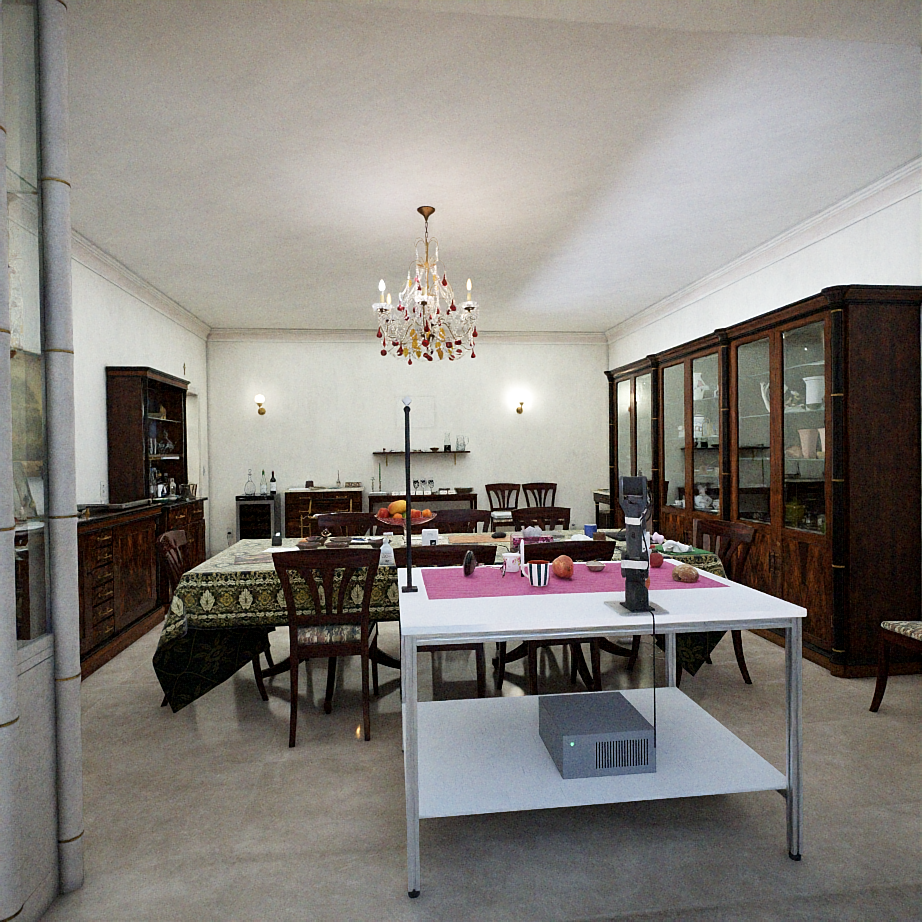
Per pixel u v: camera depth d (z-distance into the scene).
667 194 3.943
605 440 8.607
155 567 4.893
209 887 1.887
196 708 3.226
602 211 4.209
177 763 2.652
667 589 2.251
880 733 2.844
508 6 2.042
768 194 3.963
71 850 1.876
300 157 3.388
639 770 2.085
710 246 4.965
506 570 2.615
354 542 3.888
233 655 3.160
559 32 2.404
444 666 3.811
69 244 1.884
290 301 6.568
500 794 1.972
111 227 4.384
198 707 3.239
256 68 2.603
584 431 8.569
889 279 3.788
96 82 2.685
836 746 2.726
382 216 4.246
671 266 5.493
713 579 2.417
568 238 4.735
